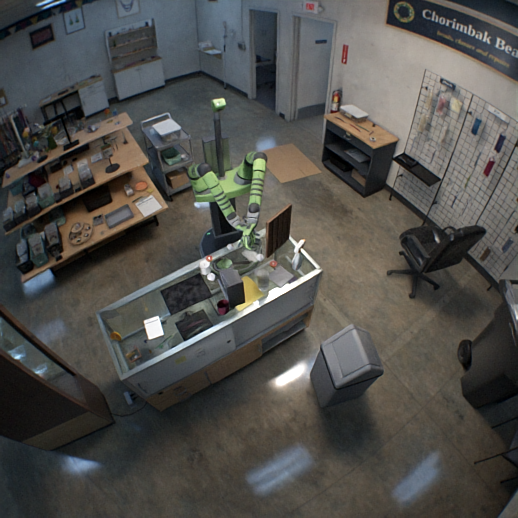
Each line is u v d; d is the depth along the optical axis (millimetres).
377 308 3075
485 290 3182
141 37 5648
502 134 2214
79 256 3309
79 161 3265
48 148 2714
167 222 3809
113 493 1902
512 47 1694
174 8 5623
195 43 6679
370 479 2049
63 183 2845
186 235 3672
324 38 4380
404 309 3060
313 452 2231
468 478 1912
